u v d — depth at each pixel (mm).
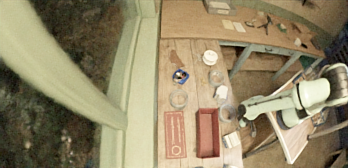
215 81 857
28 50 80
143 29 670
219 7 1214
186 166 617
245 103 452
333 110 1404
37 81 104
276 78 1745
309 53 1076
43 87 118
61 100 159
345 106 1289
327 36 1336
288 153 489
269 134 1293
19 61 71
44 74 110
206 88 834
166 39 1079
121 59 574
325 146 1090
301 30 1034
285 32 1181
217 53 973
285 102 280
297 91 241
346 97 96
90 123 1390
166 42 1026
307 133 520
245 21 1185
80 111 209
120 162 342
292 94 255
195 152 653
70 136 846
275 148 1311
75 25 1150
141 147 403
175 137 666
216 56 883
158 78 872
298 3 1063
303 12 1158
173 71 896
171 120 710
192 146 669
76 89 177
